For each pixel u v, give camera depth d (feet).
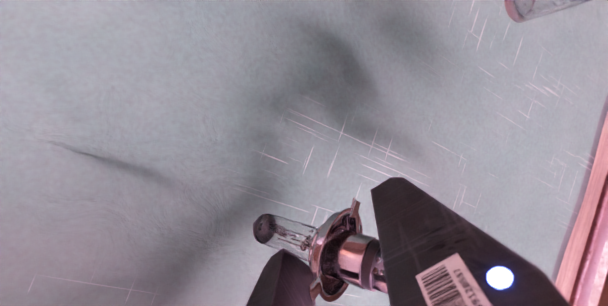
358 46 0.801
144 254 0.652
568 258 1.204
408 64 0.862
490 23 0.964
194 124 0.670
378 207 0.343
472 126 0.967
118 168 0.623
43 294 0.593
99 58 0.598
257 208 0.734
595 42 1.157
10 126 0.558
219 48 0.677
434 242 0.247
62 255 0.599
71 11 0.578
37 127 0.571
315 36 0.756
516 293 0.176
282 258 0.446
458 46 0.924
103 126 0.609
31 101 0.566
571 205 1.179
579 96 1.148
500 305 0.178
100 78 0.601
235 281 0.727
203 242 0.694
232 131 0.700
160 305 0.671
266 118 0.727
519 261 0.187
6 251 0.569
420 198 0.298
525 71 1.037
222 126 0.692
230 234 0.715
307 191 0.778
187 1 0.647
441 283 0.216
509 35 0.998
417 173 0.900
